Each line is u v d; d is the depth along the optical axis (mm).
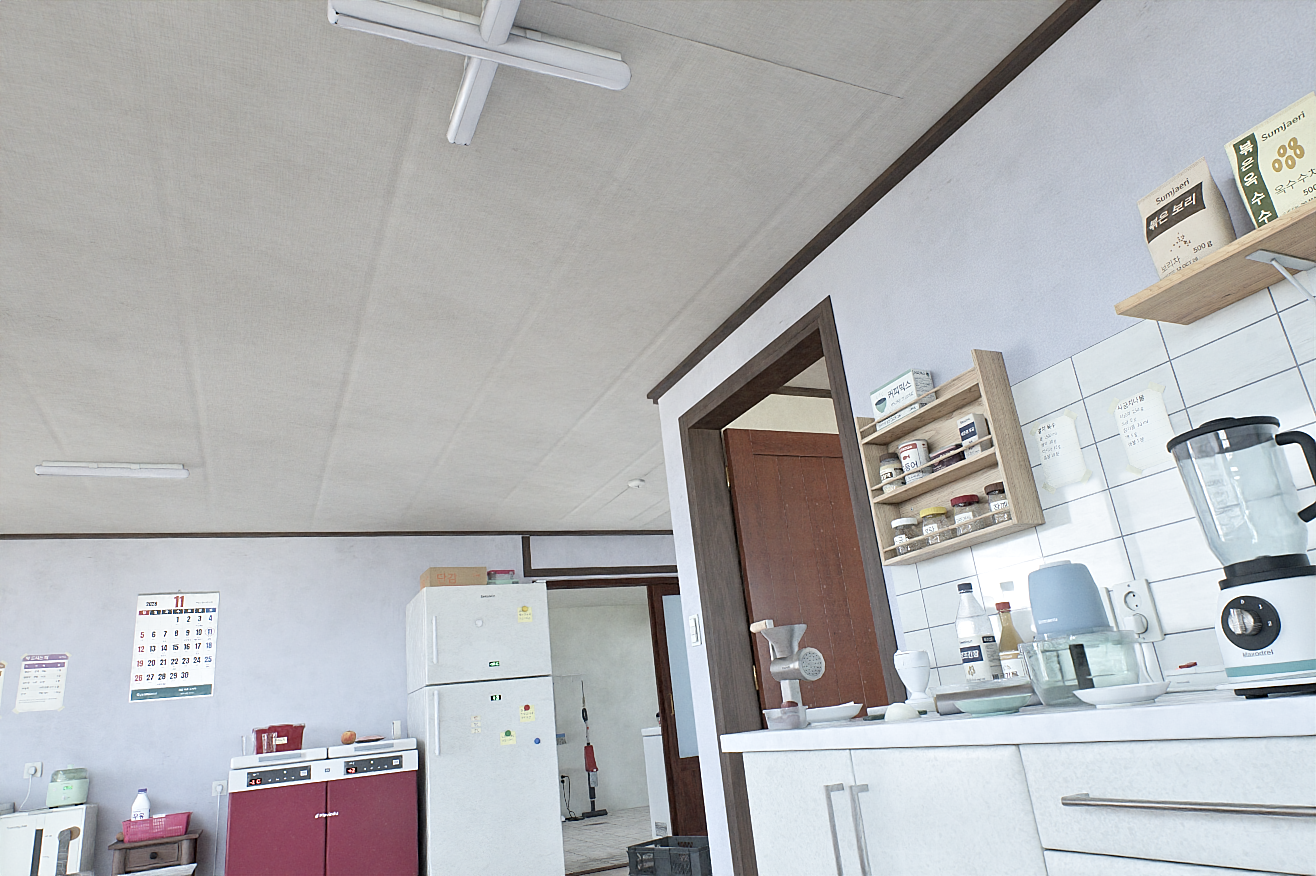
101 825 4491
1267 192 1354
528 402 3672
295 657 5140
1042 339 1896
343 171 2090
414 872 4405
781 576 3372
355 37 1703
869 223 2464
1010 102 2006
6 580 4674
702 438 3474
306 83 1805
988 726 1237
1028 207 1946
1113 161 1753
